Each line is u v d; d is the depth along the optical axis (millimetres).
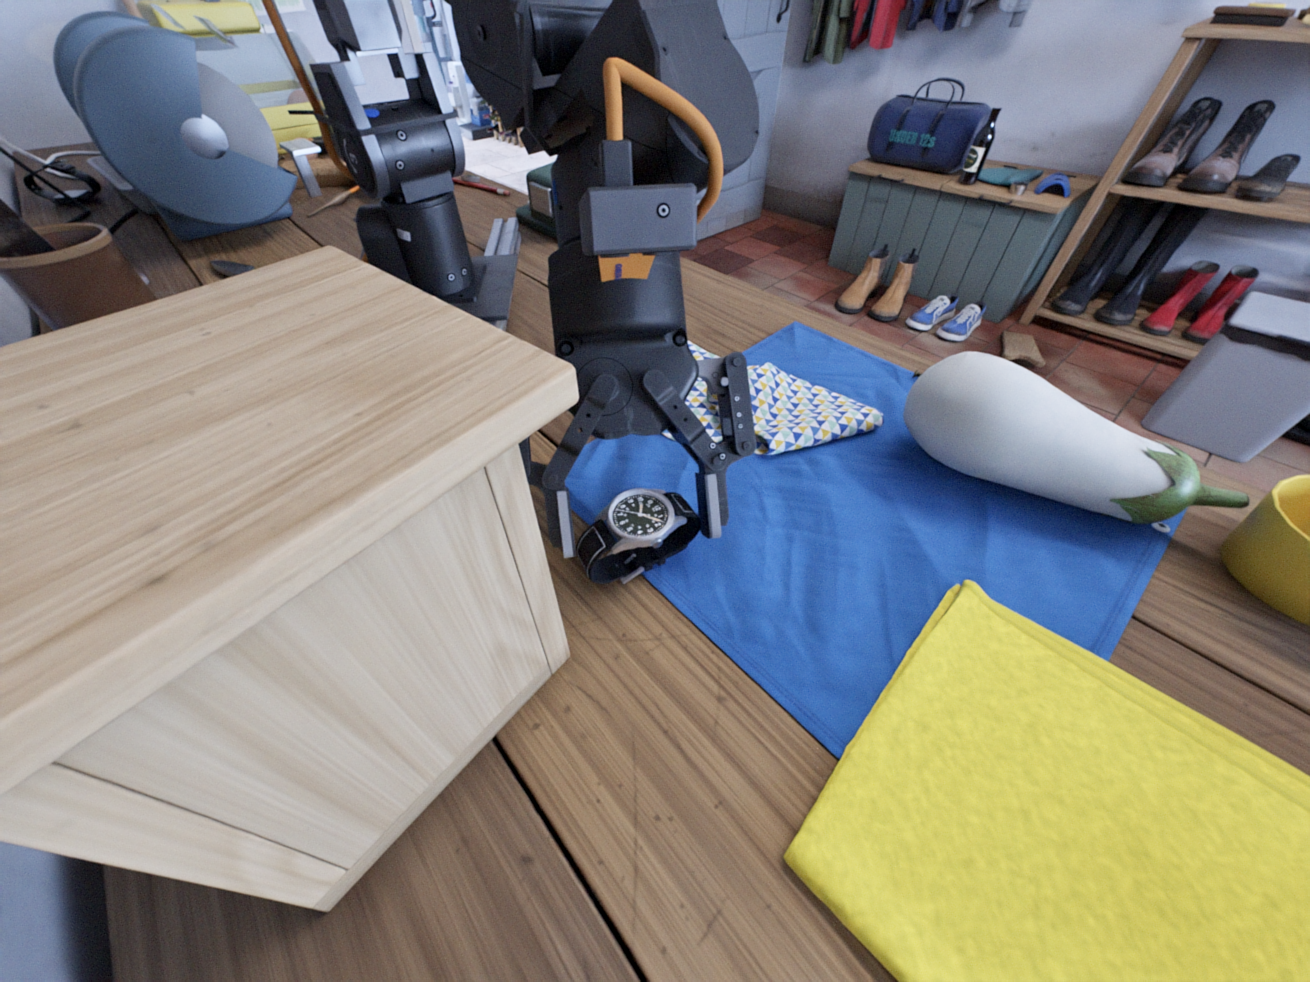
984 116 1988
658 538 277
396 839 222
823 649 274
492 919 202
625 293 255
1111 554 311
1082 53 1938
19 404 144
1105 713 244
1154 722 242
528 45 229
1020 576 302
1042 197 1900
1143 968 186
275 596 108
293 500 115
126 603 98
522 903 205
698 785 232
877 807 220
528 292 583
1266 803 220
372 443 128
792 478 363
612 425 283
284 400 142
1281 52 1640
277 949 200
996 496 346
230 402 142
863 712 251
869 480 360
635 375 284
